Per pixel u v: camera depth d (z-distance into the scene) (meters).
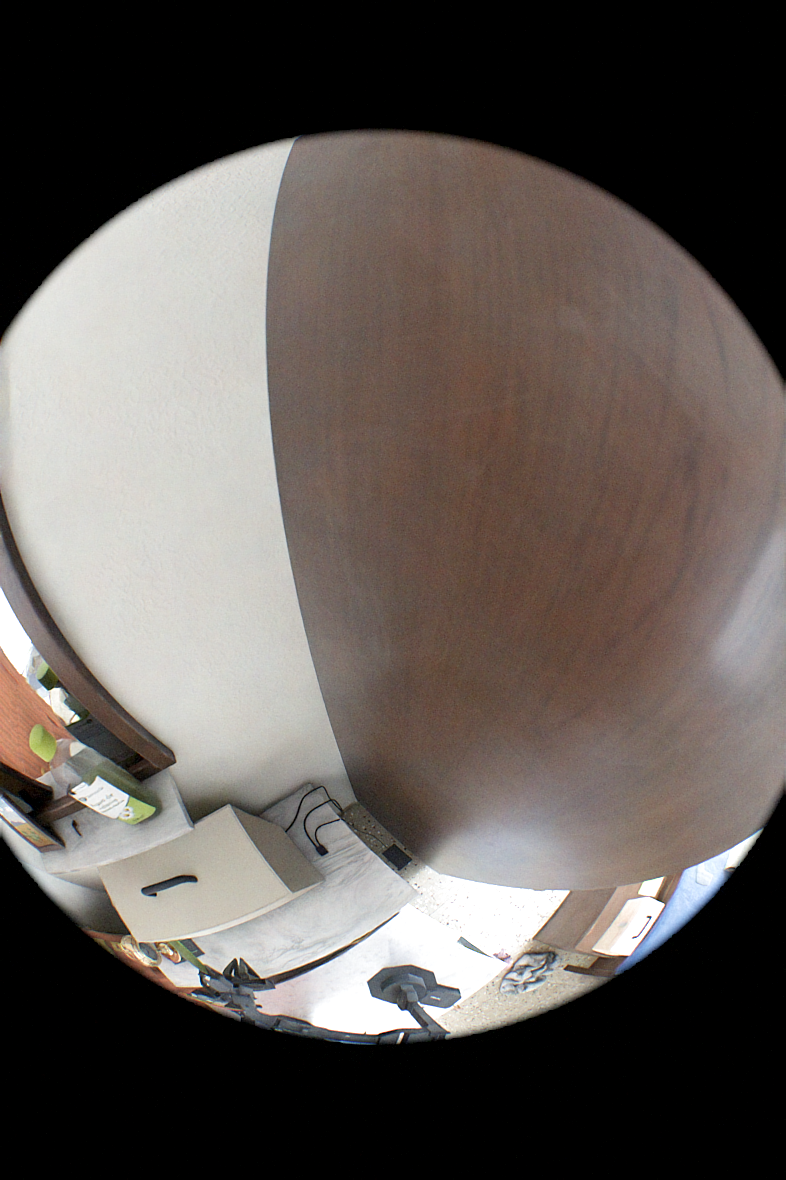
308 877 0.370
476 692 0.182
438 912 0.718
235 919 0.174
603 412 0.066
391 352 0.118
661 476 0.058
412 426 0.134
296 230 0.091
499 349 0.081
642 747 0.089
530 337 0.069
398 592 0.204
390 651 0.249
